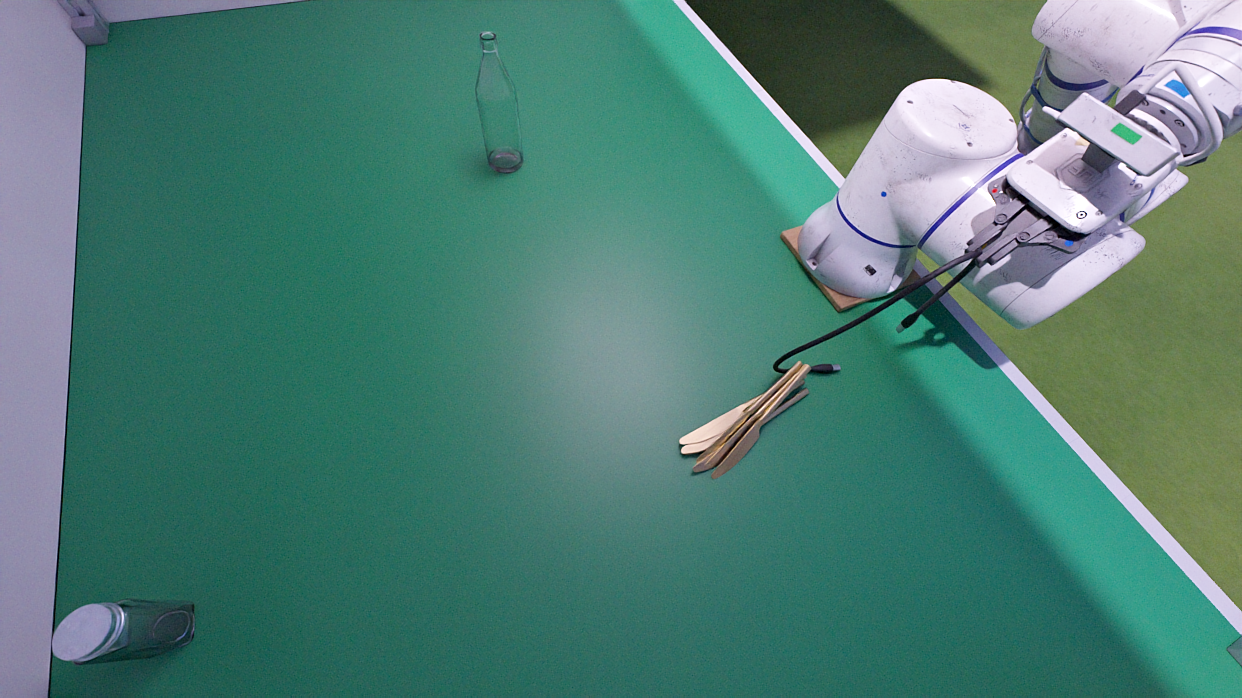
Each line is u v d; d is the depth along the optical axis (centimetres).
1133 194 46.9
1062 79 66.8
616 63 113.0
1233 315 210.9
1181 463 174.1
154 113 92.3
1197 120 44.0
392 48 108.4
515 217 87.5
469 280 80.0
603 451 68.0
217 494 61.1
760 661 57.3
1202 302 213.2
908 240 72.7
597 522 63.3
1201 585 66.4
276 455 64.0
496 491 64.1
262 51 104.0
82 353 68.5
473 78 105.8
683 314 80.4
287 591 56.7
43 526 56.2
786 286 85.1
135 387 66.8
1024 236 52.5
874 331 82.0
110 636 44.7
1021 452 73.4
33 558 53.9
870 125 255.3
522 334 76.0
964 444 73.2
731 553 62.9
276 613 55.6
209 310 73.4
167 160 87.0
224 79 98.7
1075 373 189.2
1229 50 42.3
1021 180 51.7
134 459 62.3
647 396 72.6
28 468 56.9
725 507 65.7
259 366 69.8
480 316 76.9
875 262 78.0
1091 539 67.8
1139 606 64.1
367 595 57.2
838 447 71.3
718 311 81.3
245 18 109.0
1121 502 71.2
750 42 284.2
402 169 90.9
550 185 92.2
